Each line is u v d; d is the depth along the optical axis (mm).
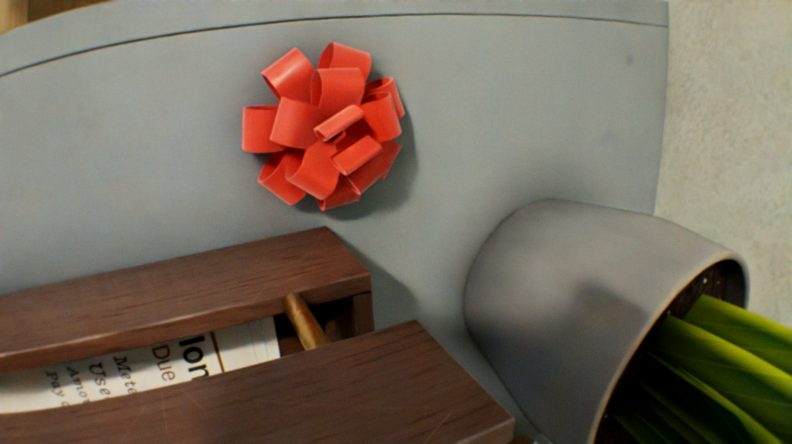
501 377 245
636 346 173
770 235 267
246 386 125
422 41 222
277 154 208
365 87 215
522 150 267
